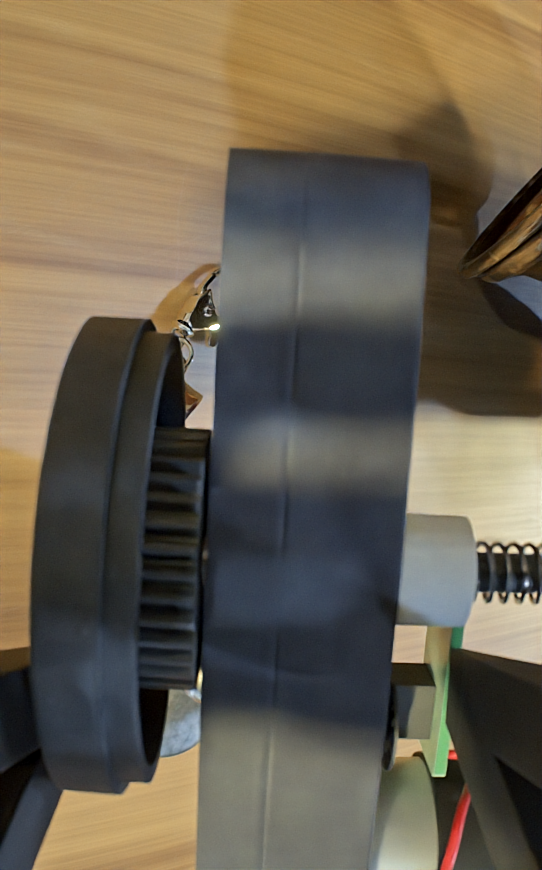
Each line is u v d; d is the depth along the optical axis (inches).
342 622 3.63
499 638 11.01
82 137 6.57
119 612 2.85
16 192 6.35
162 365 3.31
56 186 6.53
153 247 7.13
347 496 3.55
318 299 3.44
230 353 3.46
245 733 3.69
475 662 3.77
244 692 3.66
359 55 8.01
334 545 3.58
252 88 7.39
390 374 3.49
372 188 3.39
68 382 3.07
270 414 3.50
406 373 3.49
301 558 3.58
